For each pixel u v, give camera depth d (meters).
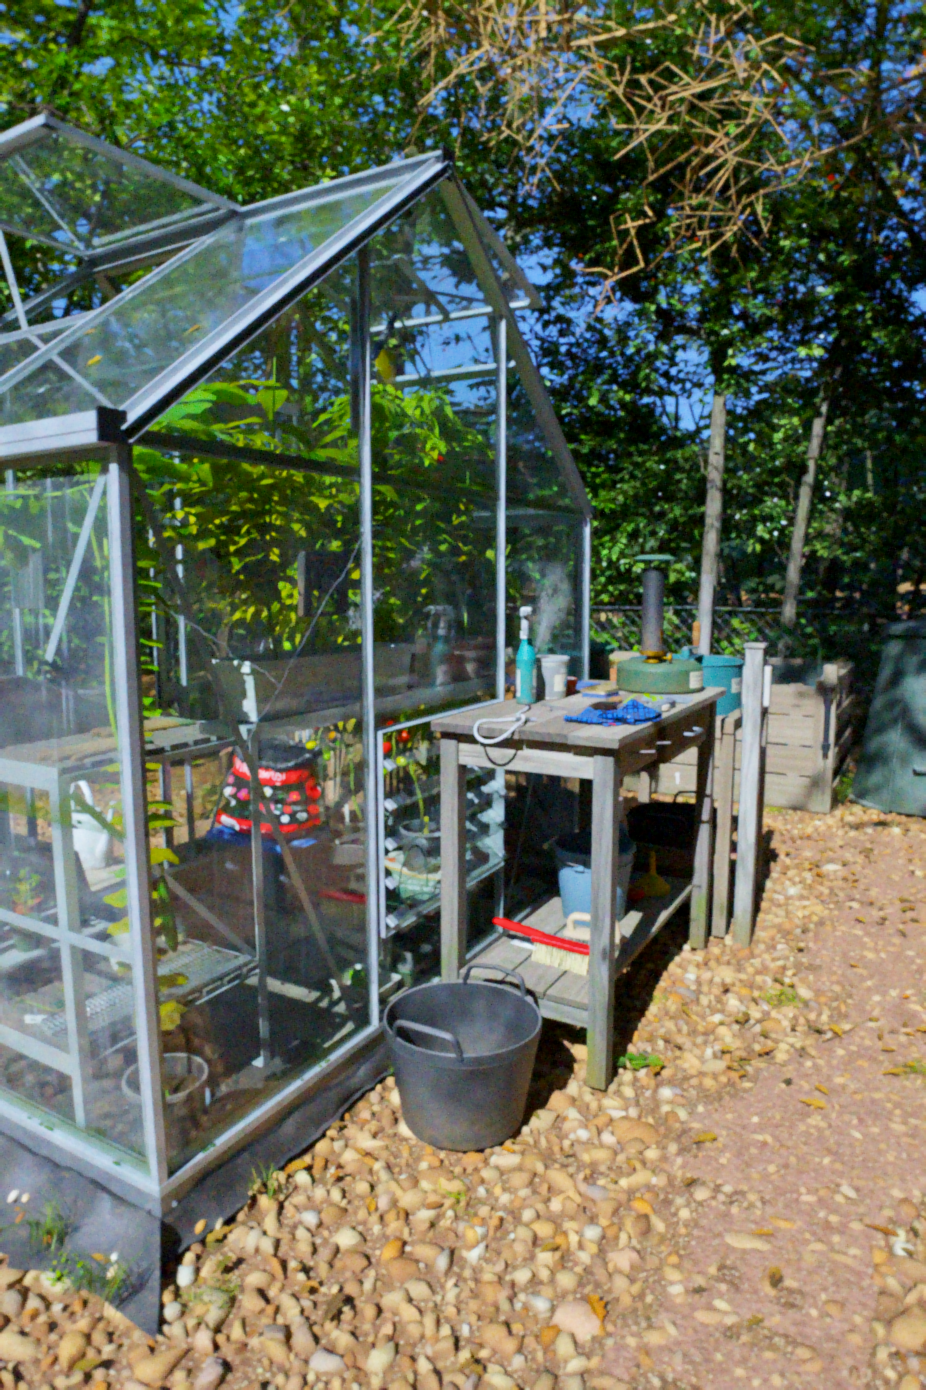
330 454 1.915
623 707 1.999
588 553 2.906
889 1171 1.611
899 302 4.897
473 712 2.113
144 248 2.491
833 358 5.293
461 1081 1.640
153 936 1.398
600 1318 1.281
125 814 1.363
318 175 6.504
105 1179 1.492
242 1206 1.534
